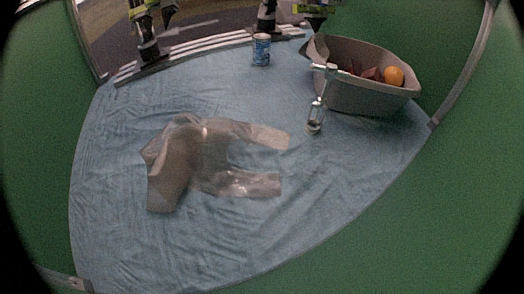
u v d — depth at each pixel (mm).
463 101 199
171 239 244
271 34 771
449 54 318
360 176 344
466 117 123
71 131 332
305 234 267
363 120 459
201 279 200
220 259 231
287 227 277
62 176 230
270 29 773
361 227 182
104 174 308
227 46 718
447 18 259
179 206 292
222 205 302
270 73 597
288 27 906
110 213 247
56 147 233
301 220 286
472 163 51
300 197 317
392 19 490
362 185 329
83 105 436
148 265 195
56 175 202
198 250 238
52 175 183
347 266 91
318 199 313
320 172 354
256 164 365
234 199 312
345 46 543
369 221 181
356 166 361
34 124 135
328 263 124
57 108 261
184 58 659
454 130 153
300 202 310
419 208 88
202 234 260
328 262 127
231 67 621
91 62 483
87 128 404
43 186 128
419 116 485
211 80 565
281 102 496
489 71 77
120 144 376
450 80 350
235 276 212
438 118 421
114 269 159
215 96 509
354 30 706
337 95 414
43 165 152
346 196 314
